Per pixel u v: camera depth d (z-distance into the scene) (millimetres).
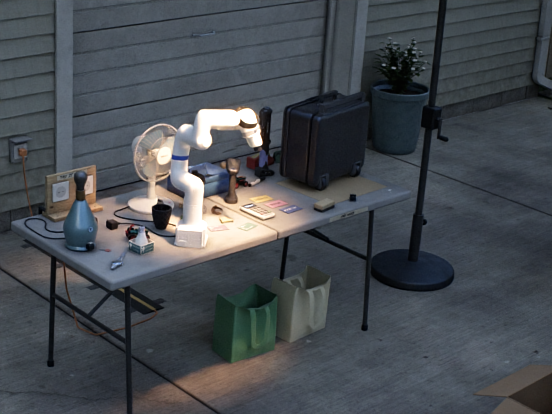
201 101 7690
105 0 6924
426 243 6750
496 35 9254
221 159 7982
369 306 5938
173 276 6208
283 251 6033
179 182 4727
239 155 8084
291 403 5010
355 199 5297
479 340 5612
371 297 6039
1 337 5490
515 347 5551
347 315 5833
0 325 5605
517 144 8622
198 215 4731
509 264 6497
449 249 6676
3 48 6307
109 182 7397
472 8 8938
